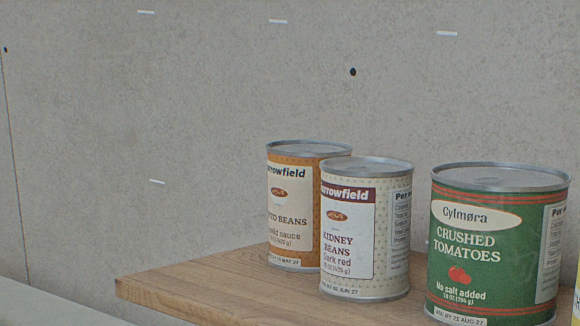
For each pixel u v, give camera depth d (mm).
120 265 1198
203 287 761
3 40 1212
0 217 1343
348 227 718
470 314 679
